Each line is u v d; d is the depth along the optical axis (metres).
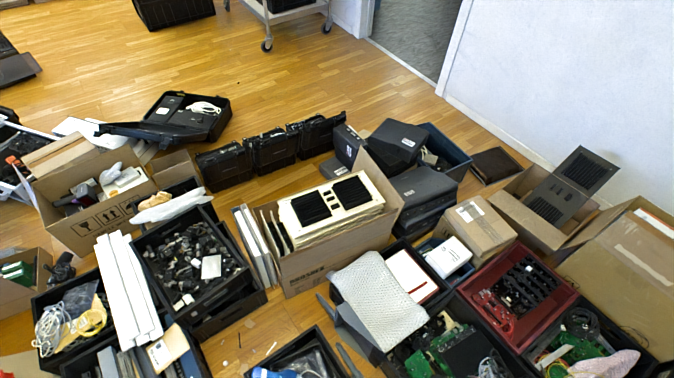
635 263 1.143
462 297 1.347
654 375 1.249
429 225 1.603
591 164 1.542
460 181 1.878
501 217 1.452
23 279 1.407
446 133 2.143
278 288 1.479
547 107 1.797
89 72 2.470
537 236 1.339
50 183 1.537
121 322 1.221
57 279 1.393
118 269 1.335
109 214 1.493
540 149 1.936
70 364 1.153
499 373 1.135
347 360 1.239
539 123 1.873
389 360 1.295
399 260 1.439
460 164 1.720
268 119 2.187
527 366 1.192
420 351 1.216
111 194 1.637
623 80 1.470
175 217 1.383
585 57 1.551
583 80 1.599
